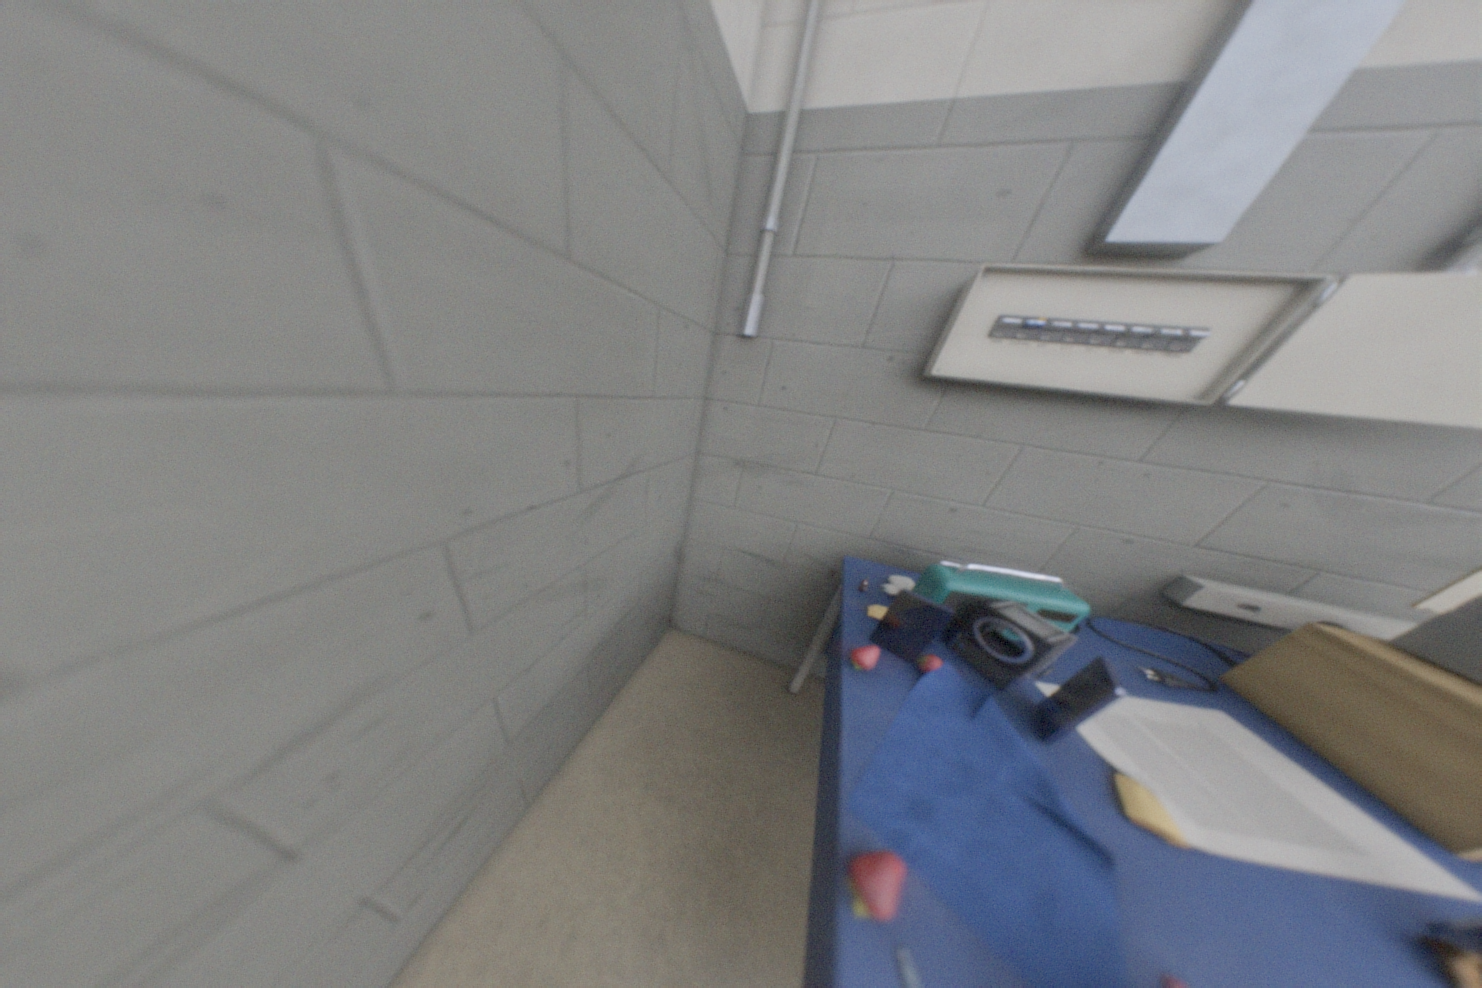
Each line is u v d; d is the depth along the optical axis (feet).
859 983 0.766
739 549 3.406
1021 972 0.810
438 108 0.772
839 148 1.896
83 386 0.520
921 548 2.795
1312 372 1.499
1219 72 1.348
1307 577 2.091
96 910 0.714
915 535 2.762
